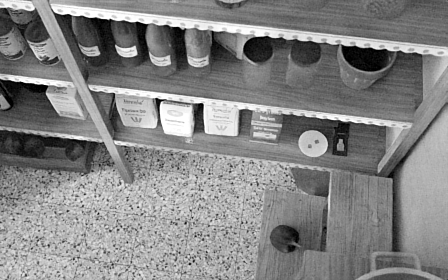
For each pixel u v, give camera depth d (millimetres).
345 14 1118
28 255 2061
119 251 2063
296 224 1843
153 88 1441
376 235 1571
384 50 1379
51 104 1845
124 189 2167
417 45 1090
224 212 2122
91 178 2189
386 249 1554
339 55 1341
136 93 1456
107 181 2182
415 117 1388
